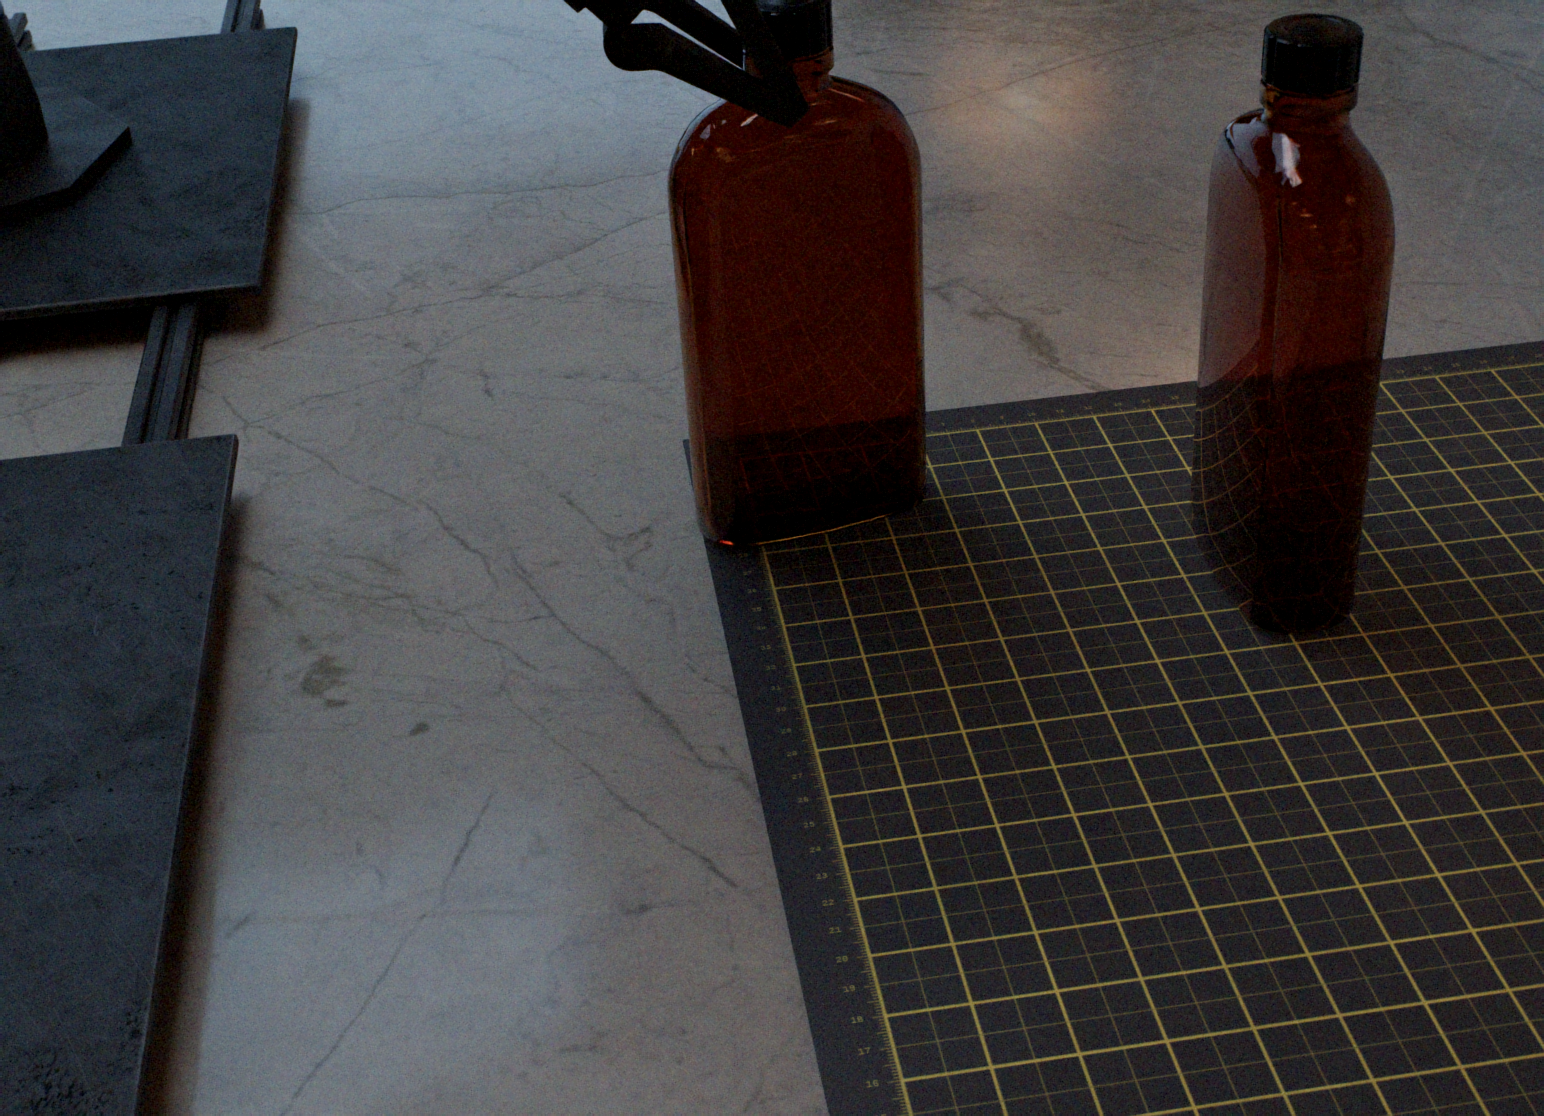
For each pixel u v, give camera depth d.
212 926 0.663
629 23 0.693
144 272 1.018
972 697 0.742
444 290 1.047
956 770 0.708
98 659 0.744
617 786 0.713
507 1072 0.606
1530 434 0.878
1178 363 0.948
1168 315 0.989
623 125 1.223
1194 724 0.724
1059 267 1.038
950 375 0.948
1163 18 1.337
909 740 0.723
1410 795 0.687
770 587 0.807
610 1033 0.617
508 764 0.726
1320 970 0.622
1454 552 0.806
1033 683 0.748
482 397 0.951
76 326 1.031
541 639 0.788
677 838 0.689
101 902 0.636
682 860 0.680
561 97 1.266
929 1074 0.595
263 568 0.838
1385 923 0.638
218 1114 0.597
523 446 0.911
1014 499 0.852
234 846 0.695
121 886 0.641
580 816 0.700
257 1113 0.597
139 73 1.258
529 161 1.184
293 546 0.851
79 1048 0.585
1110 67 1.267
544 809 0.704
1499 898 0.645
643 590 0.813
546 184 1.155
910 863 0.670
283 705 0.760
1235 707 0.731
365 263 1.078
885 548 0.826
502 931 0.655
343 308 1.035
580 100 1.261
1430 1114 0.575
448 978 0.639
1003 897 0.655
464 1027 0.621
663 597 0.808
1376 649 0.755
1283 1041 0.599
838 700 0.744
